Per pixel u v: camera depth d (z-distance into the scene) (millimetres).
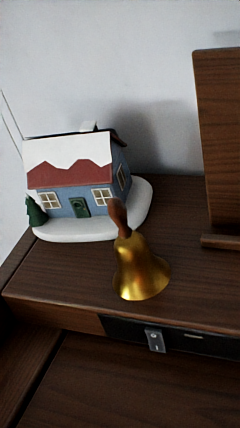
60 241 735
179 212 719
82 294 657
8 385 656
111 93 746
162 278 633
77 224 734
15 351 692
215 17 619
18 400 637
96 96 760
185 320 589
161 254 671
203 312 591
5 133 881
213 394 585
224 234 668
